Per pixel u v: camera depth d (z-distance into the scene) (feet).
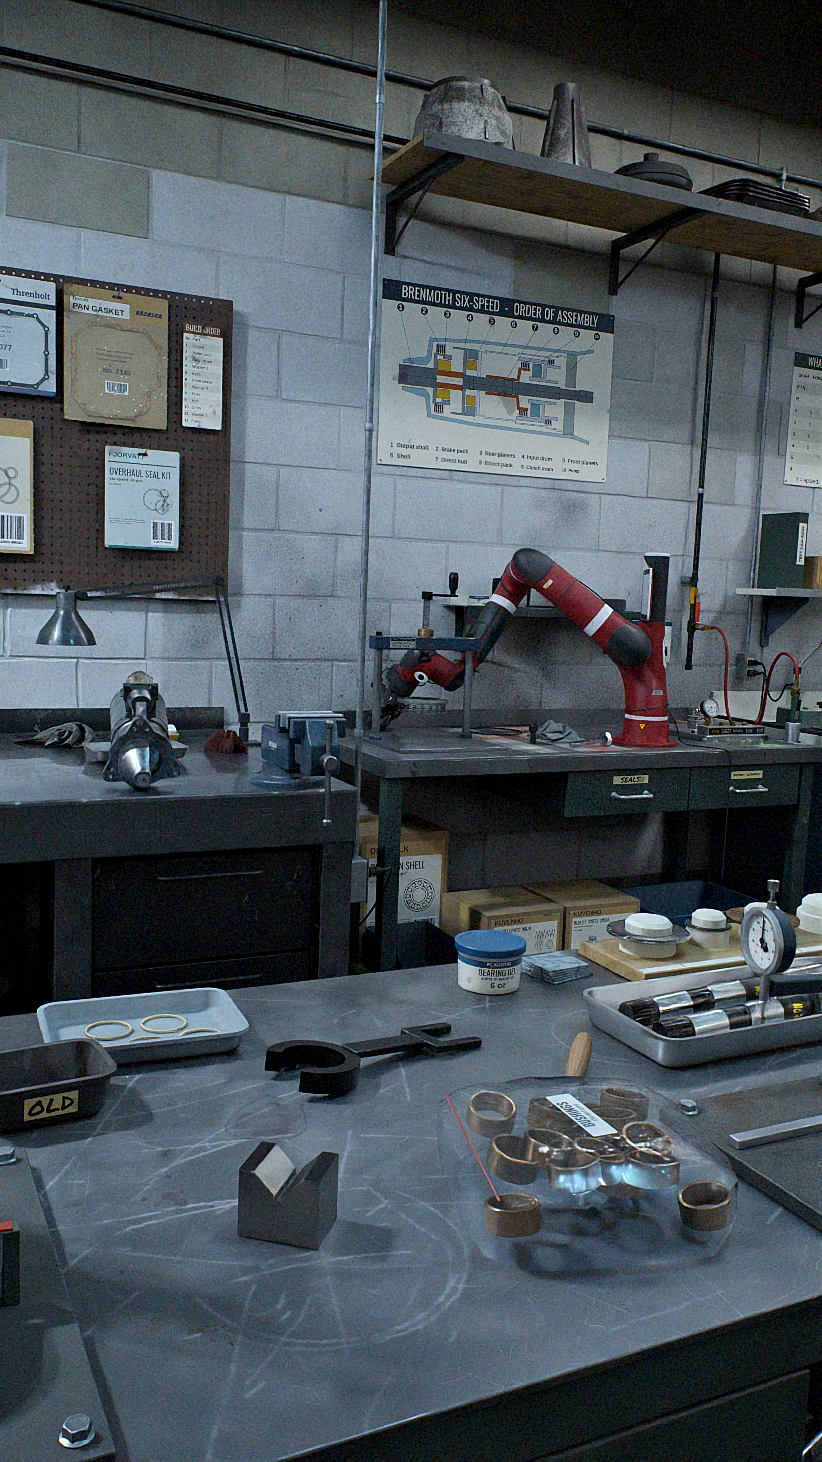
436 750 10.898
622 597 13.948
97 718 11.375
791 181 14.210
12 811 7.721
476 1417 2.214
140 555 11.287
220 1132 3.173
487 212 12.507
